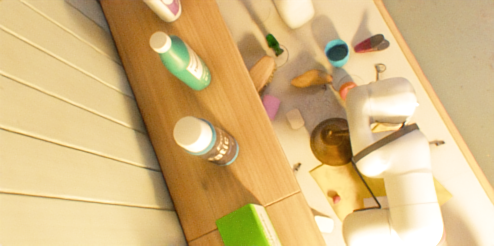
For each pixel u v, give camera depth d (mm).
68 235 629
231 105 1015
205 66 1019
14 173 586
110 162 831
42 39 811
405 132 850
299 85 1497
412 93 863
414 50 2360
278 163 961
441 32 2345
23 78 702
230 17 1651
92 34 1029
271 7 1618
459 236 1323
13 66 693
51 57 811
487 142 2188
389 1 2446
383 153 847
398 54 1472
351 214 954
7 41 709
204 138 819
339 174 1440
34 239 566
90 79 914
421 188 823
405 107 859
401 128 852
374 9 1522
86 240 661
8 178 572
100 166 792
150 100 1069
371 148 853
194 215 985
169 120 1046
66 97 794
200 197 990
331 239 1408
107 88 969
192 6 1091
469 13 2330
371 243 911
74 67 880
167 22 1100
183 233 989
